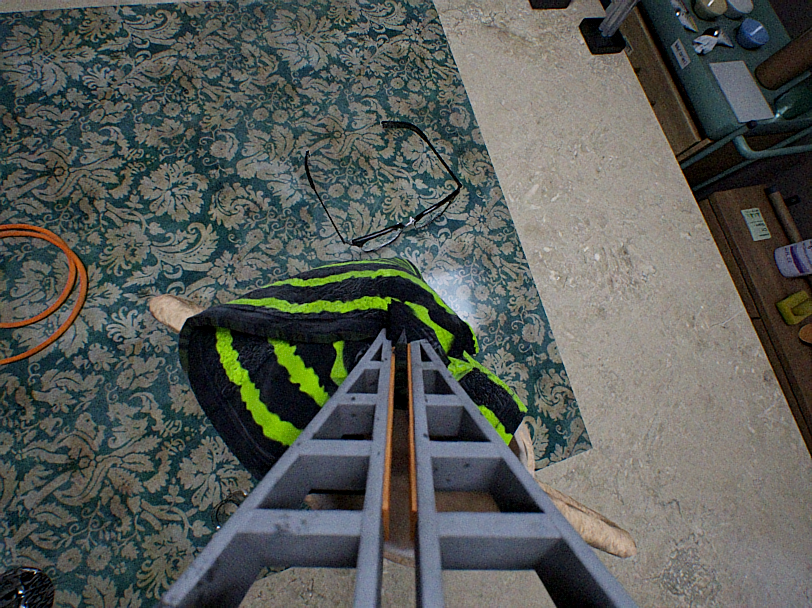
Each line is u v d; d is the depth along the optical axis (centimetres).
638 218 37.6
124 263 27.3
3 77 29.1
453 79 37.5
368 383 8.4
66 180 28.0
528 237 34.5
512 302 32.4
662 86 67.4
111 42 31.6
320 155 32.5
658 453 31.6
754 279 72.3
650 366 33.5
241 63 33.4
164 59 32.1
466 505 13.0
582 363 32.3
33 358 24.7
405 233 32.2
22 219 26.7
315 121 33.3
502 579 26.8
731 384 34.7
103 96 30.2
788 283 73.8
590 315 33.7
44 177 27.8
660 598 28.5
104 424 24.6
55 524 22.7
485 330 31.3
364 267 13.0
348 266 13.7
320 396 10.1
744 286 74.2
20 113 28.6
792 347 69.9
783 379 70.5
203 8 34.1
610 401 31.9
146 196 28.8
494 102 37.8
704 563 29.9
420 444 5.8
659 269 36.5
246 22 34.6
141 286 27.1
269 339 11.4
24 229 26.6
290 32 35.2
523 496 5.1
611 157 39.0
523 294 32.8
